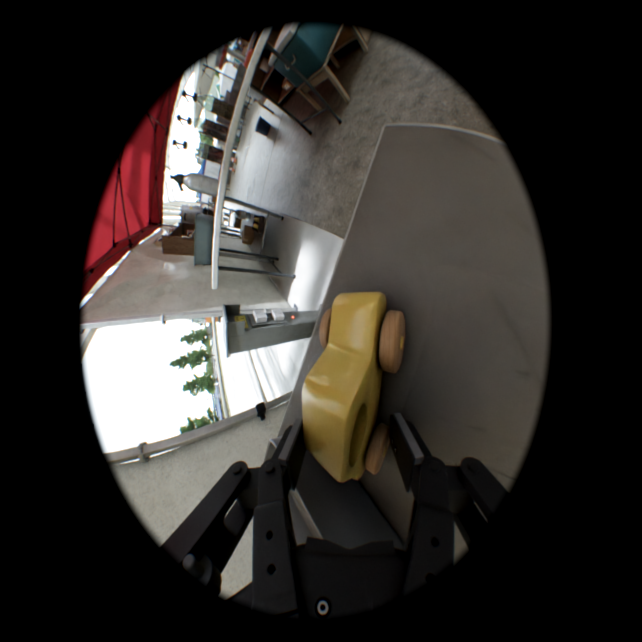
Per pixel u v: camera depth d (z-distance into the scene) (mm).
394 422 76
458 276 59
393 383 95
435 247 68
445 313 67
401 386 90
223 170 560
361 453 78
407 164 71
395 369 72
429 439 72
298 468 73
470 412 54
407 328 86
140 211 1279
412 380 84
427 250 72
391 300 94
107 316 381
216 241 734
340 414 60
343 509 88
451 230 59
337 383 70
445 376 67
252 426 519
